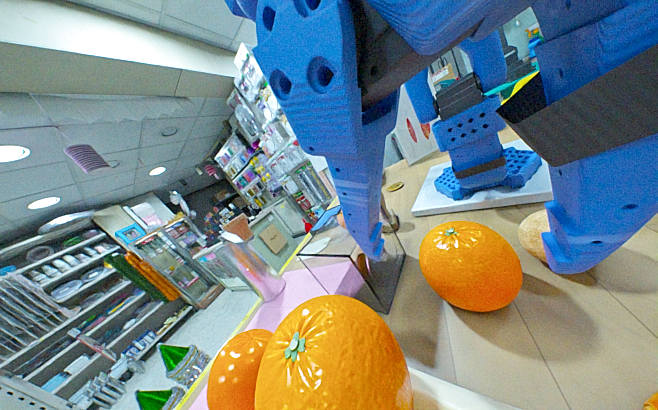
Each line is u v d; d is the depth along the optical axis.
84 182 1.947
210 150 3.296
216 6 1.184
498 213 0.167
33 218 1.926
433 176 0.296
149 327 2.679
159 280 2.604
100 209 2.610
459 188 0.196
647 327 0.068
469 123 0.138
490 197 0.175
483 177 0.157
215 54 1.419
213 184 5.717
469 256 0.093
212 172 3.626
